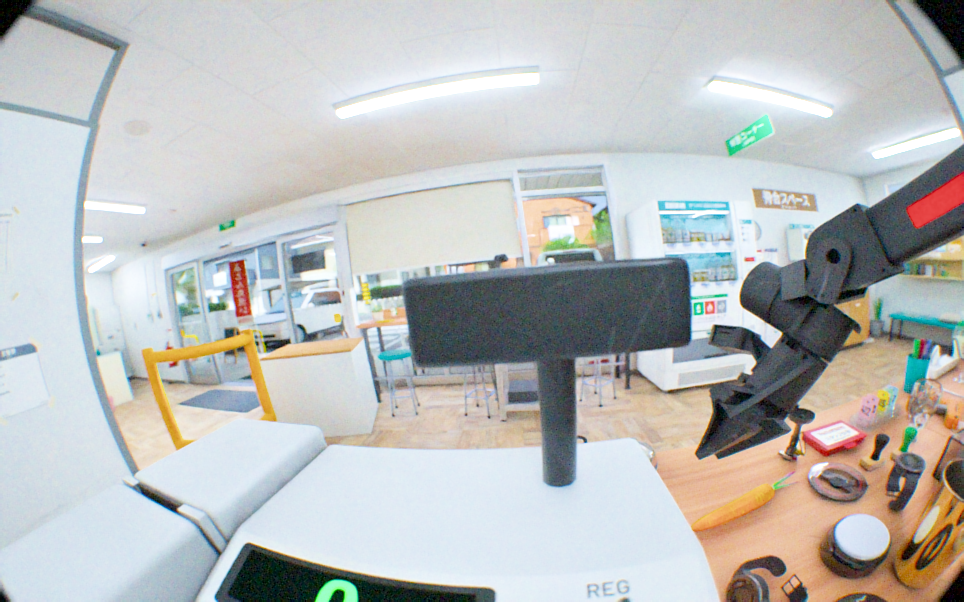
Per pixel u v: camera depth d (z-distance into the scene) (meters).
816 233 0.157
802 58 0.749
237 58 0.885
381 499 0.174
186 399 3.252
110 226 2.203
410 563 0.118
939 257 1.158
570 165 2.919
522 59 1.330
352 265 3.431
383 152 2.512
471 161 3.012
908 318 1.679
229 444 0.208
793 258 2.594
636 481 0.163
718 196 2.733
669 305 0.146
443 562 0.118
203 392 3.585
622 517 0.134
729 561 0.192
